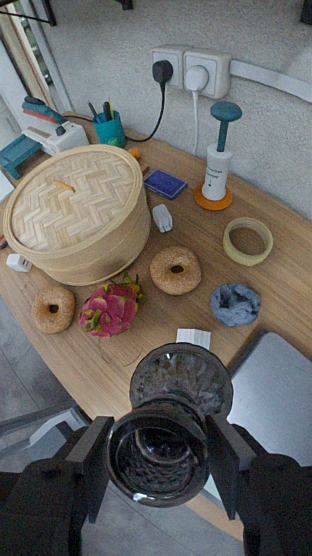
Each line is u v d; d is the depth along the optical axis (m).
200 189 0.418
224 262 0.366
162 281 0.337
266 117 0.317
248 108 0.326
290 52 0.195
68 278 0.343
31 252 0.275
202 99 0.375
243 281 0.349
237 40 0.227
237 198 0.418
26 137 0.551
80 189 0.303
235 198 0.418
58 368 0.323
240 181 0.436
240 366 0.261
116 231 0.286
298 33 0.163
